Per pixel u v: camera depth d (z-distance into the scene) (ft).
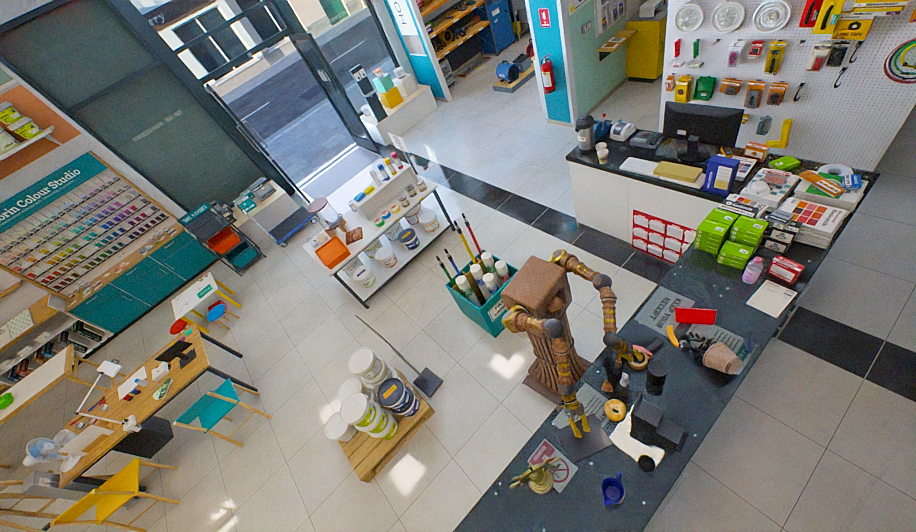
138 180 17.906
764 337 6.299
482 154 18.872
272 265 18.637
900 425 7.458
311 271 17.244
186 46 17.105
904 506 6.757
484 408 10.448
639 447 5.876
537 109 19.942
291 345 14.560
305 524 10.013
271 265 18.666
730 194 8.050
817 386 8.302
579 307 11.507
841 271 9.686
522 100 21.116
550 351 7.706
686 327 6.827
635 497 5.494
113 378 16.001
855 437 7.562
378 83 21.844
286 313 15.900
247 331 15.979
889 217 10.174
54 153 15.744
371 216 13.993
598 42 16.165
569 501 5.724
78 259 17.598
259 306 16.830
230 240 17.934
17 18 13.808
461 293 11.762
